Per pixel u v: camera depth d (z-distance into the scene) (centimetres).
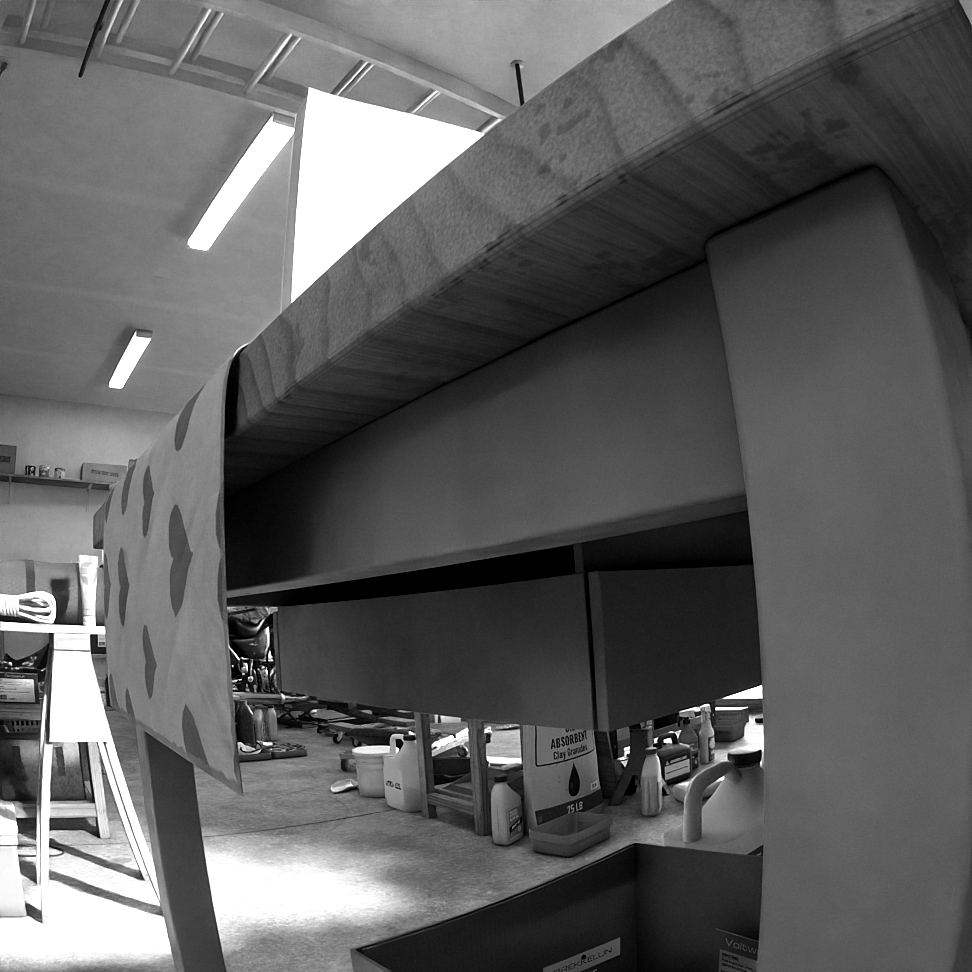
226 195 317.2
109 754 136.8
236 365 30.4
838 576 12.5
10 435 553.0
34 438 568.6
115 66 190.3
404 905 153.6
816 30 9.5
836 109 10.6
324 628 66.0
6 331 432.2
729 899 64.5
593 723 39.0
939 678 10.5
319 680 66.3
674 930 68.8
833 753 12.0
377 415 28.7
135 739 393.1
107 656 54.8
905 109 10.3
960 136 10.7
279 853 193.9
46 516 564.2
